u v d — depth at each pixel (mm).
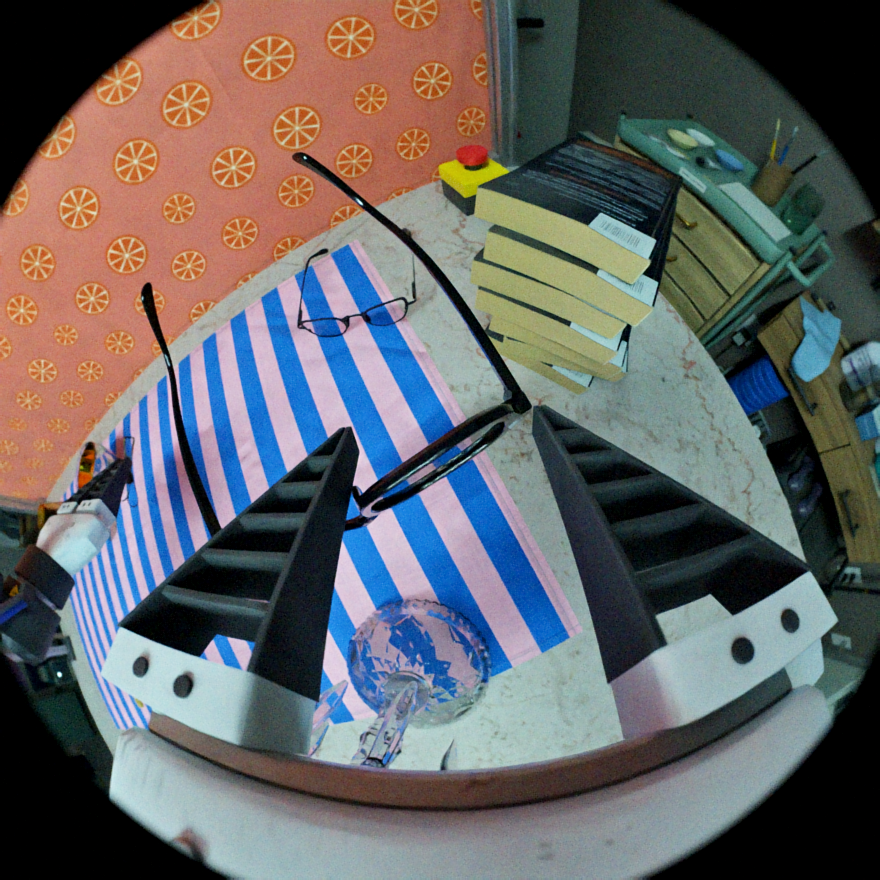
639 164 173
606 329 186
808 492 568
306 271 338
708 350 949
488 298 219
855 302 288
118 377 365
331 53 164
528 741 207
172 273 304
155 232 241
